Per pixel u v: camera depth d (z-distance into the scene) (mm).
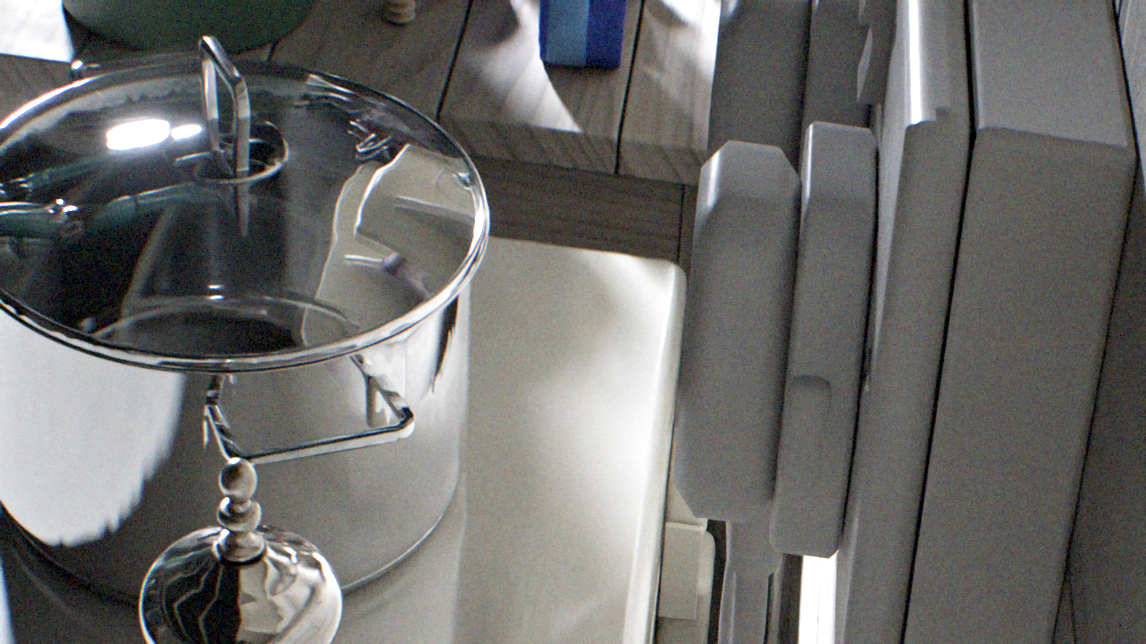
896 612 348
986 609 348
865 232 348
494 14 1531
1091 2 344
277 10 1448
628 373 1311
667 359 1330
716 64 403
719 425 358
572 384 1295
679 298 1382
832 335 350
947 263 320
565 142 1437
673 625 1333
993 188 314
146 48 1425
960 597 347
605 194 1485
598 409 1282
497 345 1312
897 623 349
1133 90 323
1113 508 310
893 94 340
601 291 1367
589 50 1474
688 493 369
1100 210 316
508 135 1434
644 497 1233
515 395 1280
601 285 1372
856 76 397
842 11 398
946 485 337
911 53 325
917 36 327
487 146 1438
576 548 1191
